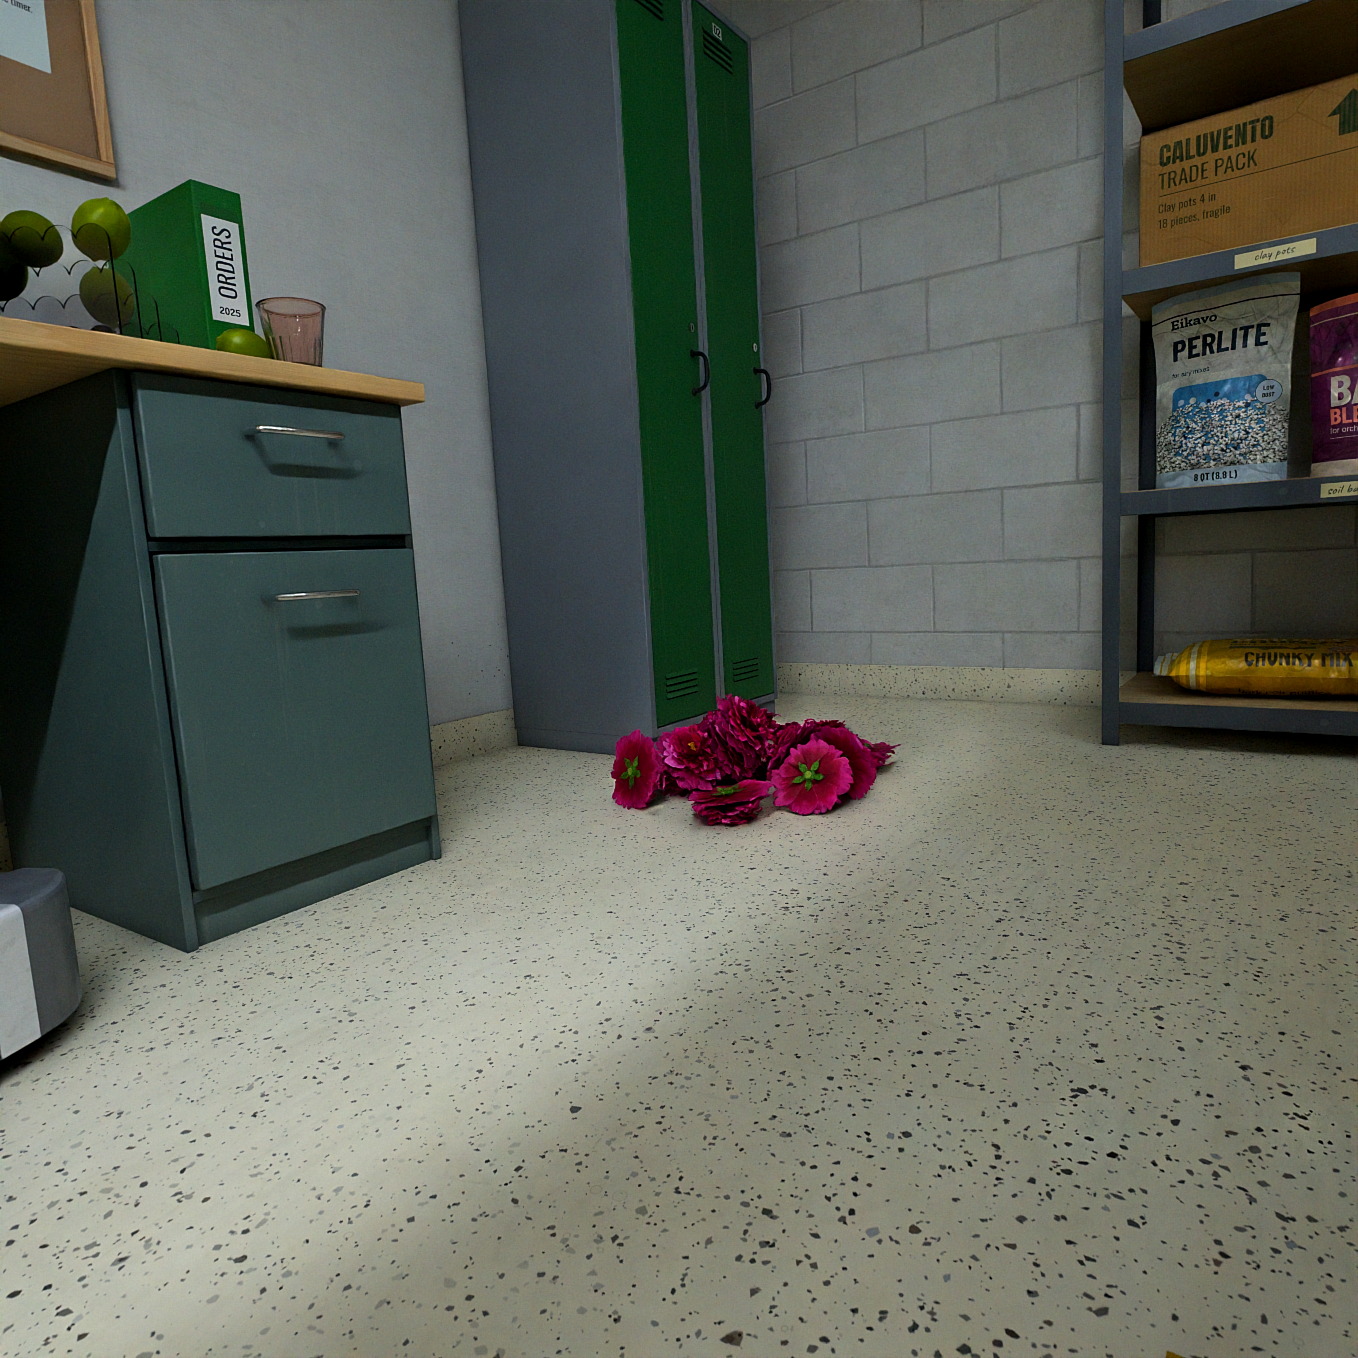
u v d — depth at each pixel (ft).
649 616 6.842
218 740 3.754
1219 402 6.388
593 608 7.079
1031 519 8.269
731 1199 2.136
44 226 3.511
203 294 4.511
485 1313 1.846
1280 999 2.909
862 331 8.930
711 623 7.544
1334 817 4.694
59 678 4.082
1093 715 7.741
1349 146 5.552
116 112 5.109
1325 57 6.309
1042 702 8.418
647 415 6.751
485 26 6.911
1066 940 3.421
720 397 7.558
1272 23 5.849
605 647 7.063
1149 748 6.433
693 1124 2.428
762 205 9.351
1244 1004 2.890
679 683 7.187
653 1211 2.110
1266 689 6.244
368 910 4.115
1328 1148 2.201
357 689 4.291
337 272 6.275
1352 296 5.961
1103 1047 2.690
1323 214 5.669
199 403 3.651
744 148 7.755
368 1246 2.048
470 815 5.628
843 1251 1.959
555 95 6.627
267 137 5.836
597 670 7.142
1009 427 8.270
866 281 8.840
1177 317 6.571
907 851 4.523
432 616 7.032
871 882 4.127
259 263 5.816
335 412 4.154
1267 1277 1.831
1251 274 6.270
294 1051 2.916
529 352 7.099
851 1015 2.954
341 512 4.194
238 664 3.814
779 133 9.142
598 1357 1.730
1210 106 6.943
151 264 4.743
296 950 3.712
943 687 8.935
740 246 7.747
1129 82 6.510
